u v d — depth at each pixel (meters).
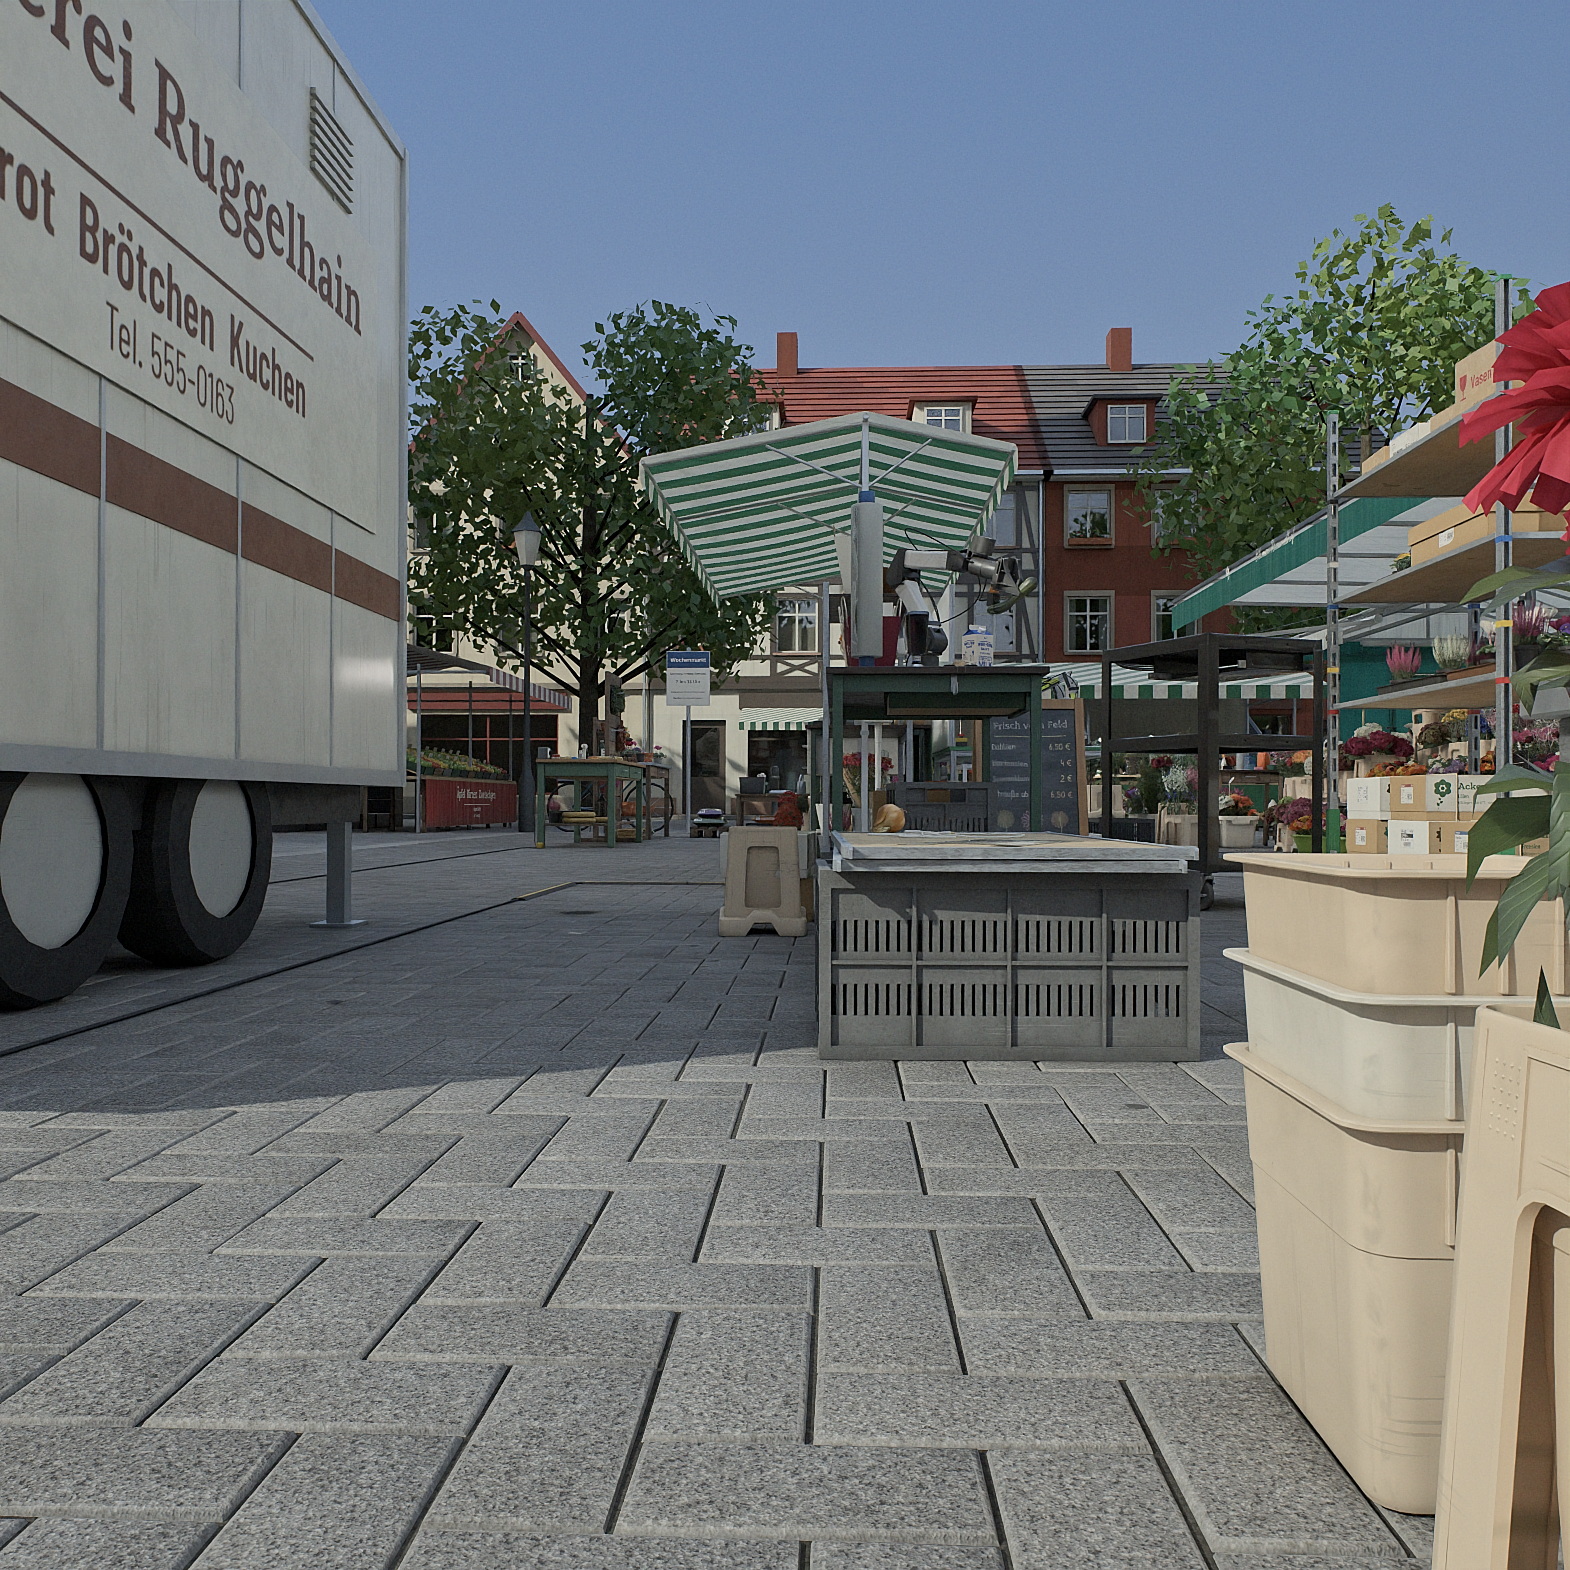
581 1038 2.306
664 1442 0.849
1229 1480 0.801
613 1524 0.761
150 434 2.909
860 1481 0.799
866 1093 1.872
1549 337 0.411
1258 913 0.932
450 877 7.260
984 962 2.115
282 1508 0.768
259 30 3.451
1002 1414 0.888
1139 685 20.072
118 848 2.859
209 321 3.158
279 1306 1.077
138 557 2.861
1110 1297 1.099
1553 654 0.434
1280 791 15.042
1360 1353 0.770
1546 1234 0.463
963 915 2.123
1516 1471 0.508
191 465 3.094
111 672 2.756
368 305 4.225
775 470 7.347
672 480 7.172
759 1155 1.544
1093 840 2.609
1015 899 2.122
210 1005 2.675
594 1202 1.359
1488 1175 0.476
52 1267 1.167
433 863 8.929
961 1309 1.076
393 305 4.495
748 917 4.085
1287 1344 0.898
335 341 3.949
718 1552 0.725
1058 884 2.114
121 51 2.767
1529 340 0.417
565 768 12.067
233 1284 1.125
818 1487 0.792
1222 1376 0.953
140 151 2.844
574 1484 0.796
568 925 4.426
